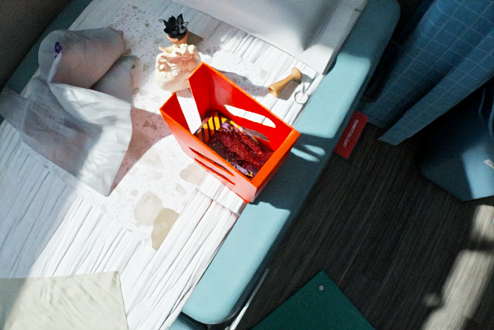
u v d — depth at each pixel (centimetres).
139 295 53.5
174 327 53.0
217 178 55.9
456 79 75.7
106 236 55.3
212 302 53.9
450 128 123.1
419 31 74.2
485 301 128.9
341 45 64.0
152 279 54.1
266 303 129.2
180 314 57.1
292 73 60.4
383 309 128.9
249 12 59.7
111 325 51.9
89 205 56.4
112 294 53.2
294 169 58.9
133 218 56.1
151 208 56.5
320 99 61.7
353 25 65.1
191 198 57.1
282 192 58.0
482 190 118.3
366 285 131.1
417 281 131.4
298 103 60.8
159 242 55.4
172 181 57.6
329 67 62.8
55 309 52.0
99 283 53.5
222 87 44.0
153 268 54.4
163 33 63.7
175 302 53.4
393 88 100.4
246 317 127.8
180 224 56.2
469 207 138.6
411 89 96.5
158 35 63.6
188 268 54.6
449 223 136.9
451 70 79.8
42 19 69.3
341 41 64.2
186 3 63.5
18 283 52.6
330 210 137.6
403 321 127.6
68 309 52.1
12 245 54.2
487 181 110.1
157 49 62.9
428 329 126.6
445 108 90.2
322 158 60.2
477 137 95.5
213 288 54.3
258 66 62.5
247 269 55.3
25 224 55.2
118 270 54.3
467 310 128.1
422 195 139.5
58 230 55.4
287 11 58.5
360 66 63.5
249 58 62.8
